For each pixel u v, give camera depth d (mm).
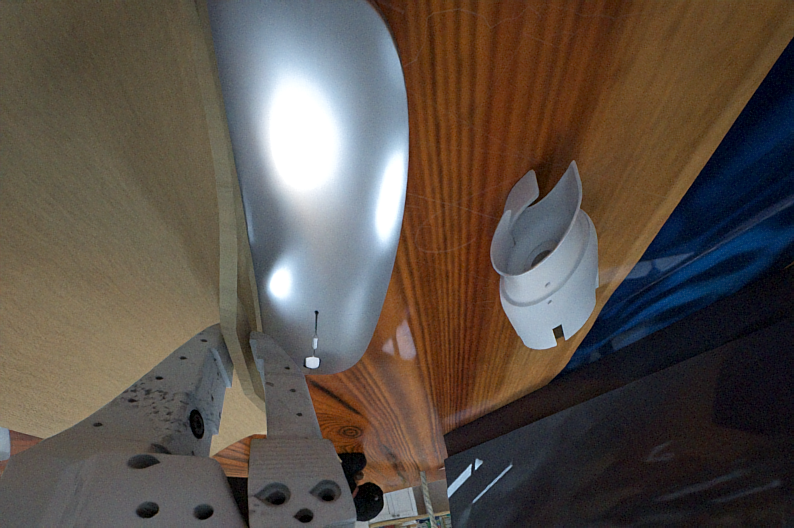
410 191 87
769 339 160
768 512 158
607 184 97
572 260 95
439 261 113
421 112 71
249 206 68
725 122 86
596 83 72
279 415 72
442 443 378
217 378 82
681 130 86
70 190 61
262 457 53
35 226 65
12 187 58
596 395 230
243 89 53
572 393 242
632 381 213
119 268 78
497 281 128
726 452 170
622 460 208
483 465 293
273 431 69
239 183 64
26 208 62
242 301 86
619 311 169
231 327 74
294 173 64
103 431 57
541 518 248
